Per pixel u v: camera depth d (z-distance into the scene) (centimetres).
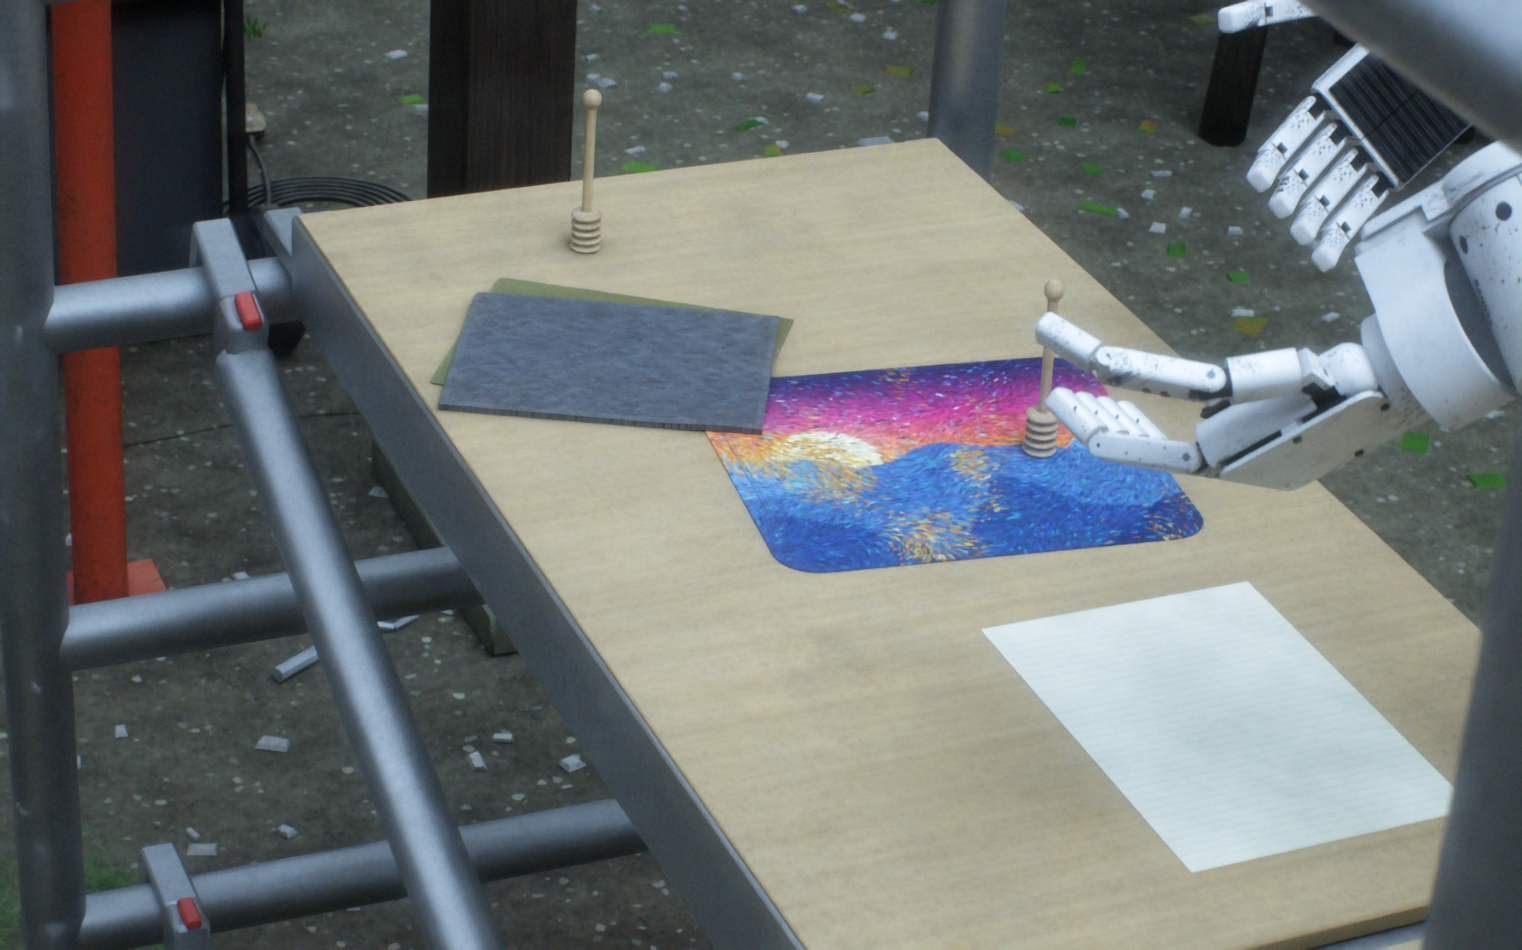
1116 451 151.3
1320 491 199.6
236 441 393.3
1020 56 512.6
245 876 253.9
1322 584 190.1
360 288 216.0
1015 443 202.5
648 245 223.9
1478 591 378.9
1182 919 161.4
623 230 225.8
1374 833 168.5
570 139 348.7
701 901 169.6
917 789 169.9
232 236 228.8
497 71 341.4
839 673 179.1
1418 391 144.1
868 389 207.5
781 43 511.3
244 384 222.8
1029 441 200.9
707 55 505.4
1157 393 144.9
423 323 212.1
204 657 352.1
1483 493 399.4
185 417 397.3
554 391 204.0
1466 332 149.3
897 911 160.8
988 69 244.3
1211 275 448.0
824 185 234.0
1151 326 433.4
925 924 160.0
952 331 215.3
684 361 208.4
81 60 326.0
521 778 336.2
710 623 182.8
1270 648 183.6
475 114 342.7
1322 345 431.6
